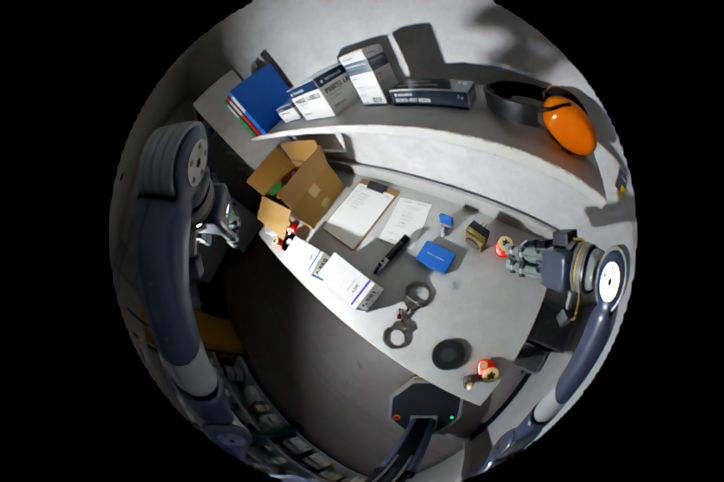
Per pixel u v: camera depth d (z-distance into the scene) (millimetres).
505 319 428
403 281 615
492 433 428
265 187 950
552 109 98
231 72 501
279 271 2115
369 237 747
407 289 588
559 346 474
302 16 197
